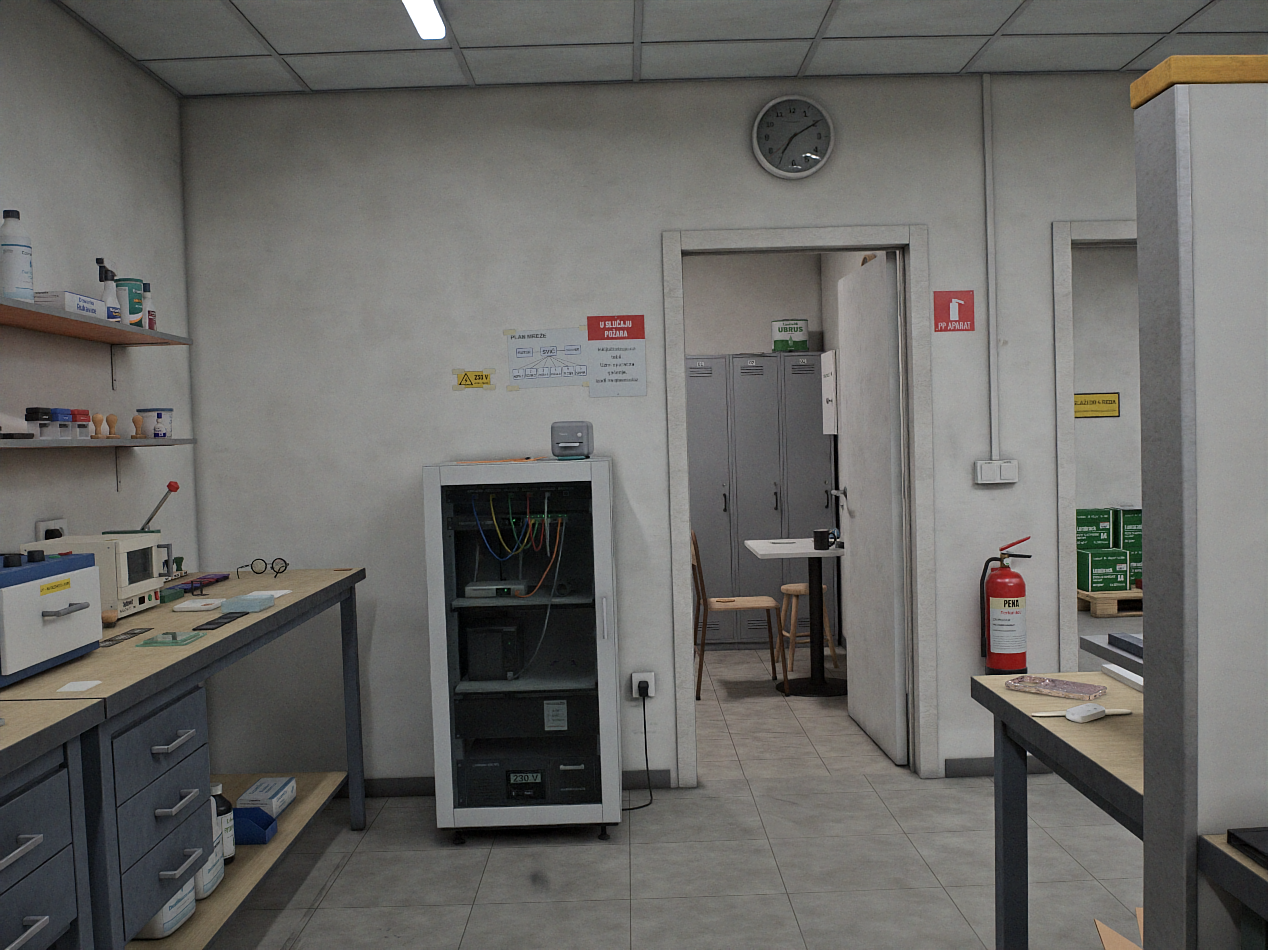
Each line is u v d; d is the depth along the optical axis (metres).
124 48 3.640
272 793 3.472
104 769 2.006
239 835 3.222
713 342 7.374
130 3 3.272
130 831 2.100
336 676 4.270
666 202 4.212
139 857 2.134
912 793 4.132
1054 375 4.253
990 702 1.910
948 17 3.614
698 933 3.023
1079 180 4.225
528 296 4.220
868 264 4.655
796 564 6.976
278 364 4.220
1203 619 1.195
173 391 4.051
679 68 4.058
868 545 4.816
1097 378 8.462
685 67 4.049
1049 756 1.745
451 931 3.080
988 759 4.301
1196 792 1.200
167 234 4.032
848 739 4.891
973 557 4.278
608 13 3.504
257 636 2.779
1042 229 4.231
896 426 4.412
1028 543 4.278
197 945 2.565
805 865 3.478
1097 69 4.180
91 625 2.352
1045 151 4.219
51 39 3.210
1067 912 3.065
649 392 4.240
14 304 2.576
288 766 4.281
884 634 4.597
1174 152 1.177
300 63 3.861
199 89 4.096
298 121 4.185
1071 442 4.252
